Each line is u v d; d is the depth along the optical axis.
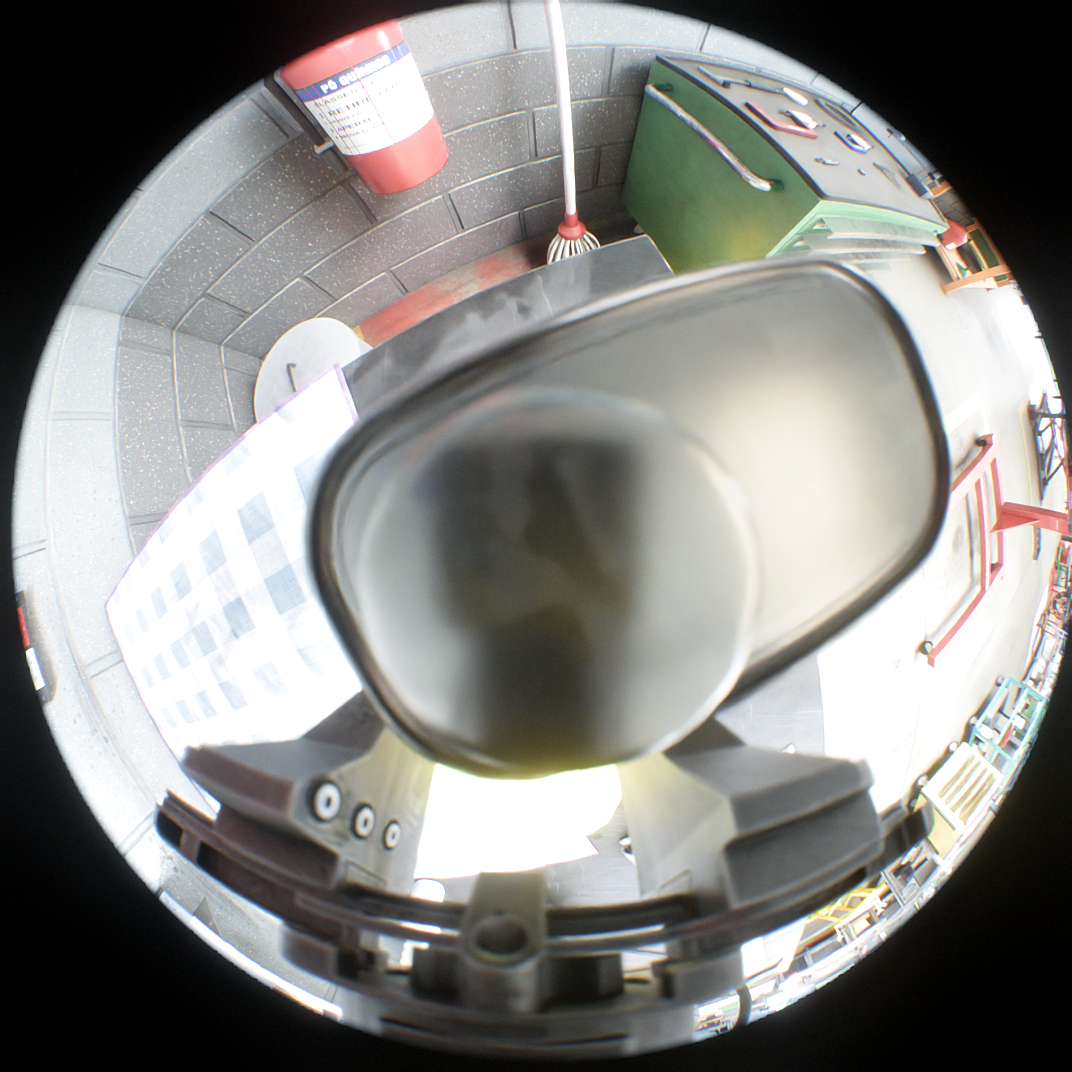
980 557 1.077
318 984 0.148
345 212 0.568
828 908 1.370
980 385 0.961
